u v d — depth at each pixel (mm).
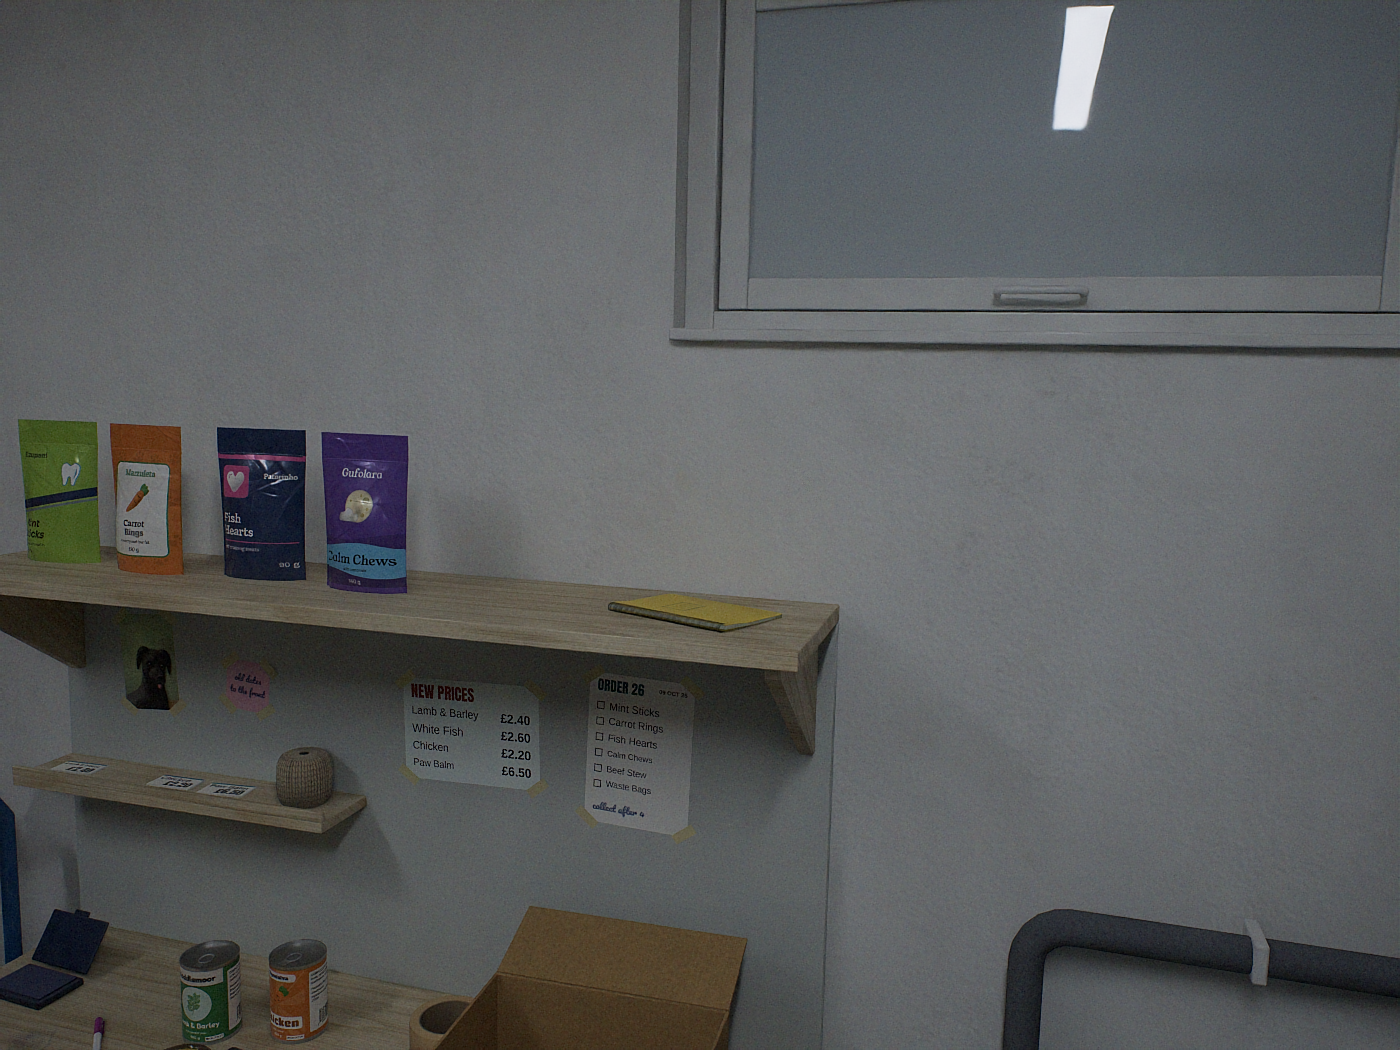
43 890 1823
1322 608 1226
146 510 1462
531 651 1489
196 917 1709
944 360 1312
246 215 1563
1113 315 1294
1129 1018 1339
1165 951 1254
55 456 1540
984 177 1335
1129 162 1287
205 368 1613
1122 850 1318
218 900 1693
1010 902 1364
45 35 1626
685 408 1411
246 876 1672
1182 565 1262
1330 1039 1276
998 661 1334
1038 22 1298
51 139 1644
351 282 1528
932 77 1338
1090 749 1315
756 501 1398
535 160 1430
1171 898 1309
